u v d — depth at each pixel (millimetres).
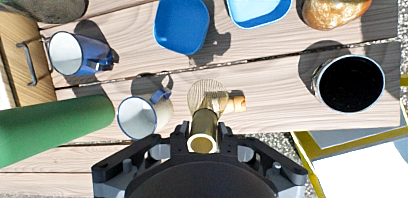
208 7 350
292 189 109
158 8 327
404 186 371
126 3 387
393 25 290
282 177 118
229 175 64
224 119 380
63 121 321
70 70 384
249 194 58
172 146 124
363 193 392
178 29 365
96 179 101
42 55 450
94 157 890
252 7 326
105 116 410
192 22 356
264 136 1129
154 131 331
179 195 54
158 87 402
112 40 409
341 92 272
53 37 350
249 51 346
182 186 57
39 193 1029
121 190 98
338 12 261
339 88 272
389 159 369
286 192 107
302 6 298
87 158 901
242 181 63
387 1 287
